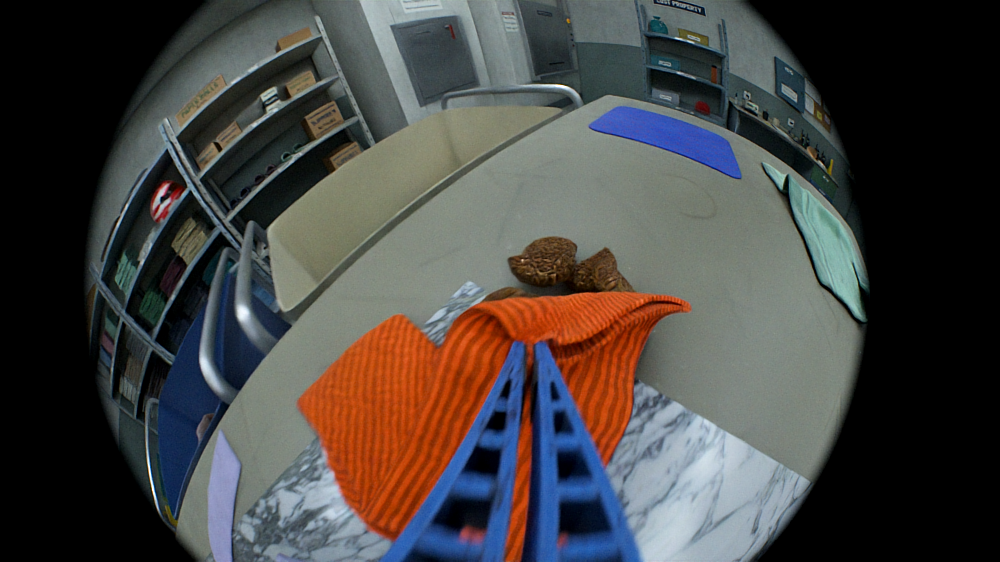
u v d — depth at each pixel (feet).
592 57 5.826
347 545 0.223
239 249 3.596
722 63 2.264
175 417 0.924
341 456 0.320
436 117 2.462
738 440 0.179
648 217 0.535
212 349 0.620
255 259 4.171
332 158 4.667
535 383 0.214
